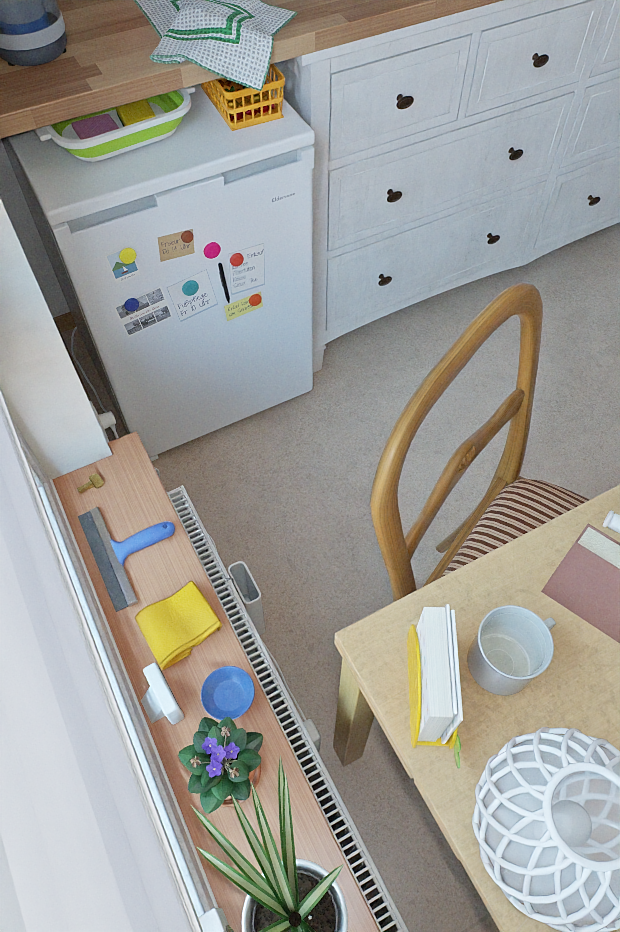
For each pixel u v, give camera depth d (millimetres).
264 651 1181
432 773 831
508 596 953
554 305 2292
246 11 1311
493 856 682
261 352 1801
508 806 675
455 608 944
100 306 1443
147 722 1049
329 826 1037
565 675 895
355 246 1794
